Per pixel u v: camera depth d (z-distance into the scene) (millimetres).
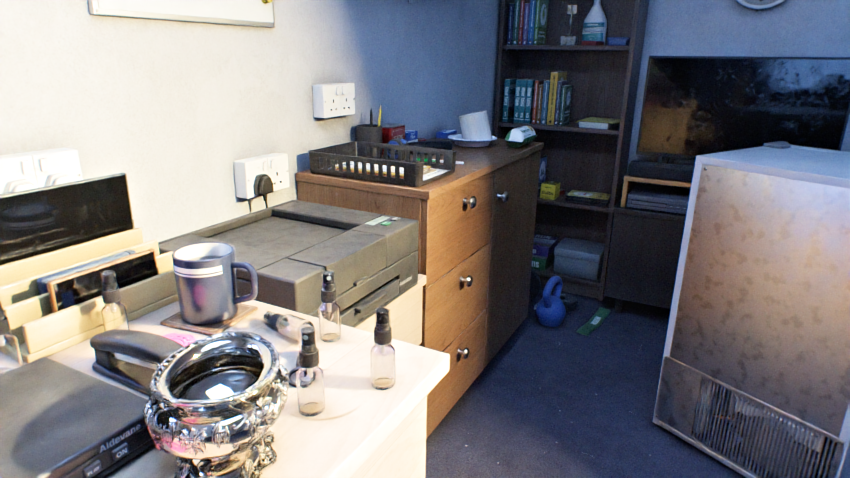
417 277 1298
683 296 1626
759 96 2227
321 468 524
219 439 452
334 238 1124
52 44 934
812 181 1308
